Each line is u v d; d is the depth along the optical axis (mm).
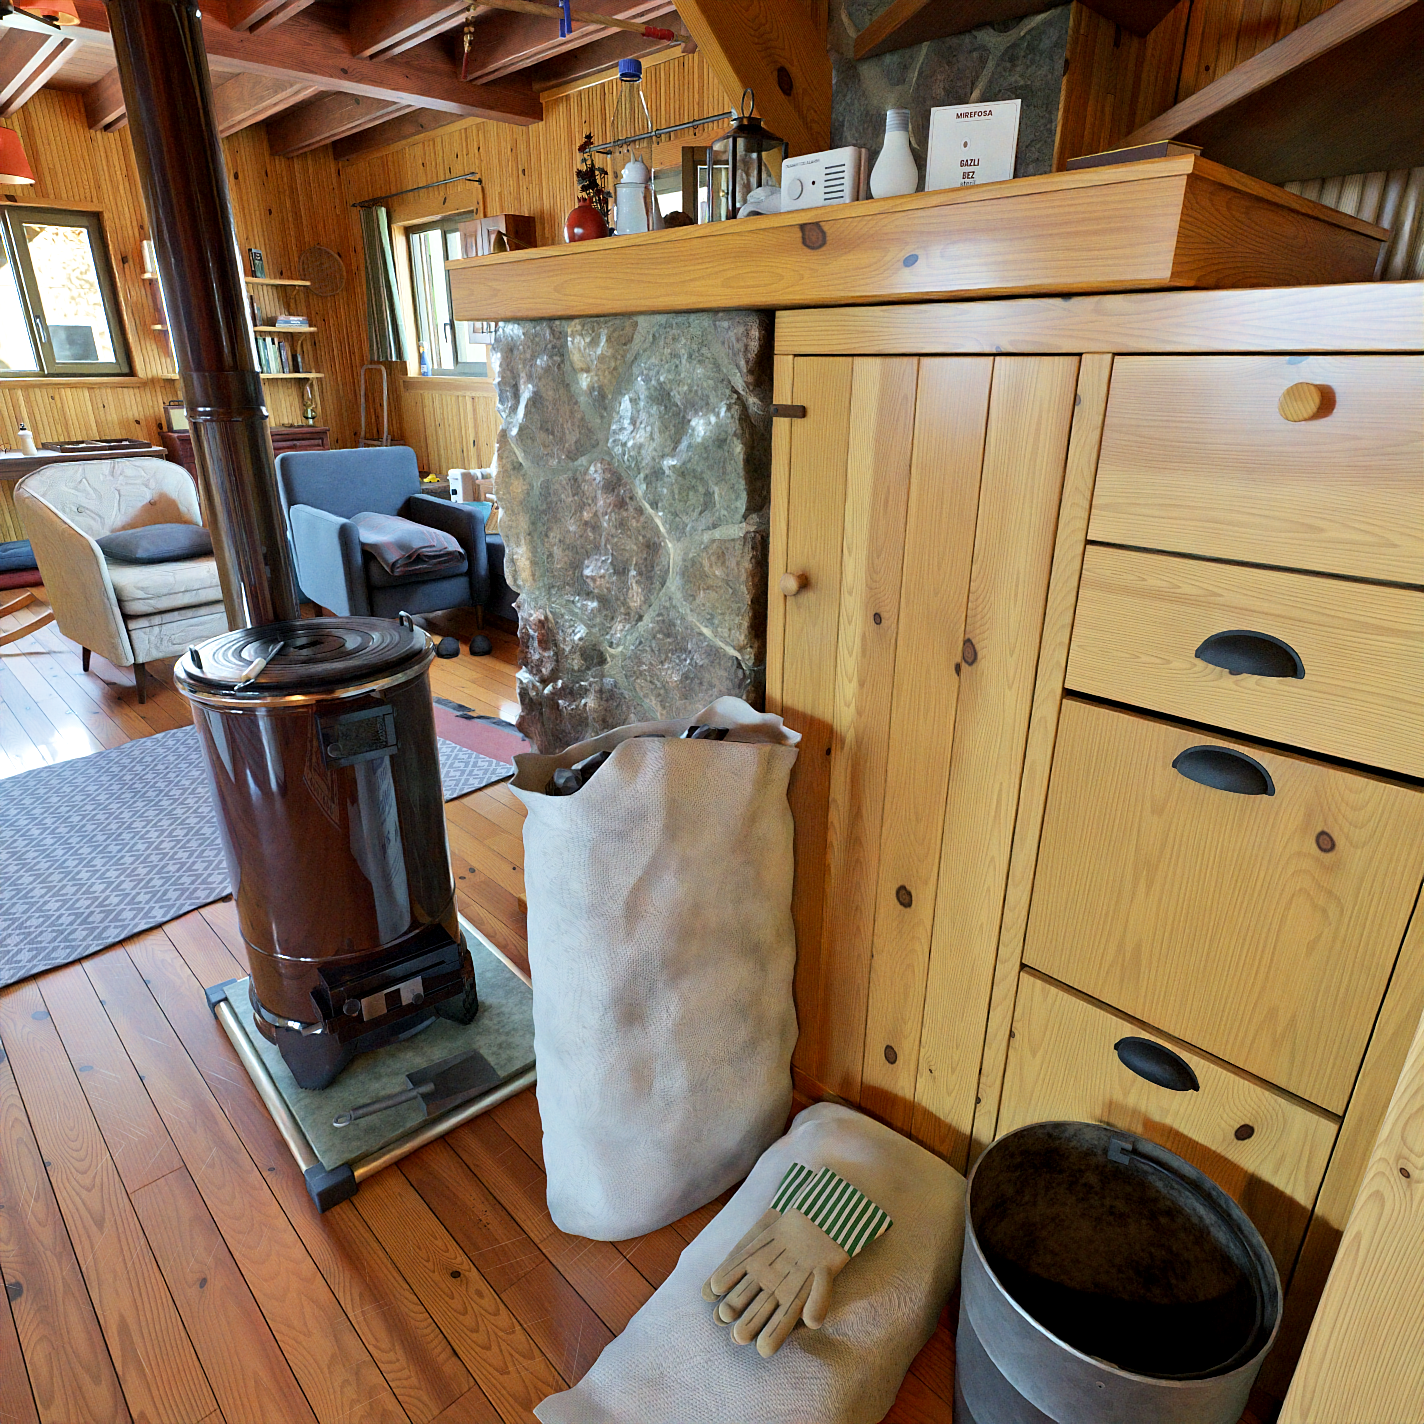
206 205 1469
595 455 1618
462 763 3023
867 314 1161
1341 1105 988
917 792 1299
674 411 1425
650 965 1213
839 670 1346
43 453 5332
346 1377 1205
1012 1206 1165
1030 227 928
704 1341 1094
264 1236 1399
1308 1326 1079
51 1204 1452
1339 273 1194
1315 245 1102
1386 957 920
